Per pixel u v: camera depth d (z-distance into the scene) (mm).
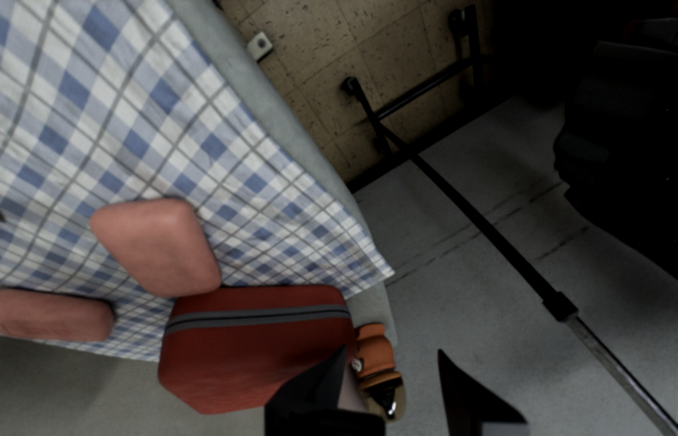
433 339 621
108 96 89
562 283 524
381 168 1207
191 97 100
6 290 135
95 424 316
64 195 112
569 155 481
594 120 389
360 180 1238
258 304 191
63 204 115
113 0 69
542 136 804
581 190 492
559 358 445
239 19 679
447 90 1032
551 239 598
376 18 770
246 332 169
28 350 292
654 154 272
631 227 334
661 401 318
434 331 633
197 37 87
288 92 886
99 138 99
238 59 101
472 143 981
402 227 921
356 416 88
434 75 969
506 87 1071
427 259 784
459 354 564
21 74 73
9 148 88
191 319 163
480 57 797
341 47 816
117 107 93
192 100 101
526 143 827
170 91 96
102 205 123
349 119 1030
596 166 431
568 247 561
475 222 445
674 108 224
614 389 365
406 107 1050
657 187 264
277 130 126
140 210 113
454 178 924
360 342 348
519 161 801
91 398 331
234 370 151
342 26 767
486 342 546
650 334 377
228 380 159
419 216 909
